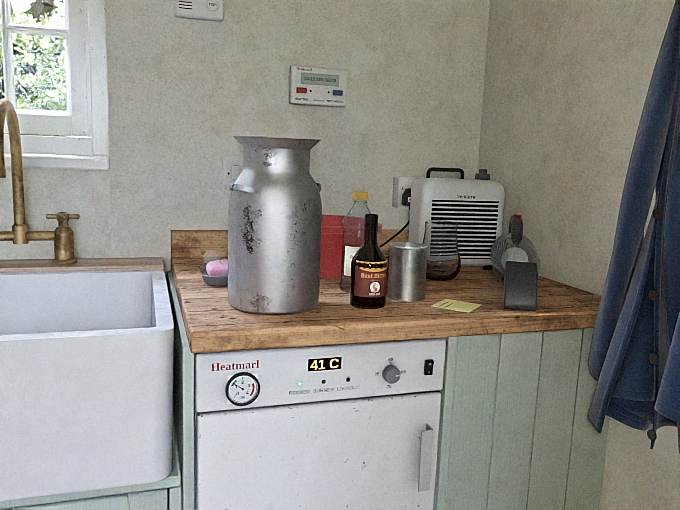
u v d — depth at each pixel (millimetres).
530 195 1549
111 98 1458
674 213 924
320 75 1573
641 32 1199
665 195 946
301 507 1103
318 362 1064
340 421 1097
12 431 930
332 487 1115
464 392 1169
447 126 1738
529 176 1552
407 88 1682
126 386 970
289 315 1061
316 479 1102
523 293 1163
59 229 1408
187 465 1023
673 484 1143
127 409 977
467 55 1720
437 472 1189
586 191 1354
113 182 1491
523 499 1258
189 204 1555
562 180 1430
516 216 1389
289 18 1553
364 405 1107
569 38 1399
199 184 1554
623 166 1249
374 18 1620
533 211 1538
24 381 922
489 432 1203
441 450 1175
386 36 1639
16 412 926
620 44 1251
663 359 995
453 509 1207
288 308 1050
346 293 1241
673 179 922
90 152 1570
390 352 1105
